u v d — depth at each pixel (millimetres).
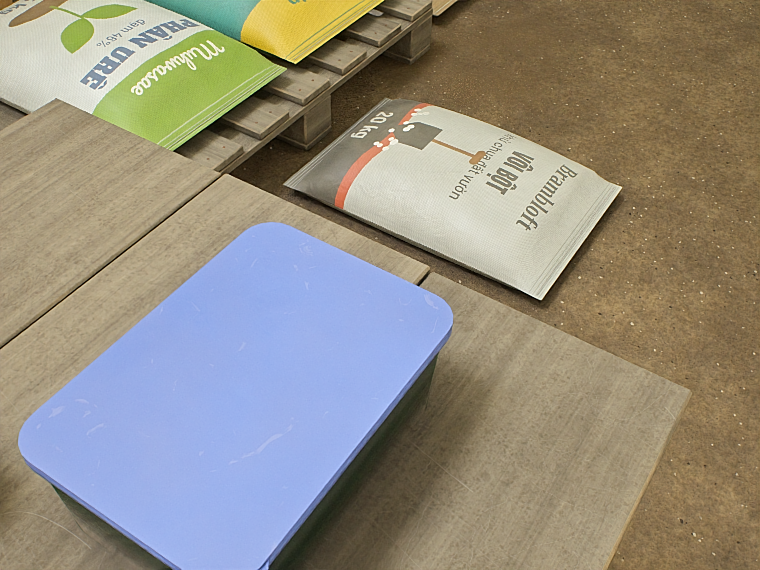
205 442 415
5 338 570
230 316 474
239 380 442
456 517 482
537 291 1571
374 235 1716
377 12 2373
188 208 666
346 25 1975
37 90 1669
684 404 543
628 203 1803
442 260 1669
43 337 570
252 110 1777
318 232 649
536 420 531
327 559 463
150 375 443
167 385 439
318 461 408
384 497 491
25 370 550
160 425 421
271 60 1919
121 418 424
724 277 1650
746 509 1294
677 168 1893
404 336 466
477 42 2266
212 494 395
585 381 553
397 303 483
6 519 475
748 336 1543
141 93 1627
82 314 585
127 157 712
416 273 620
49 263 621
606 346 1519
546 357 567
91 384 438
